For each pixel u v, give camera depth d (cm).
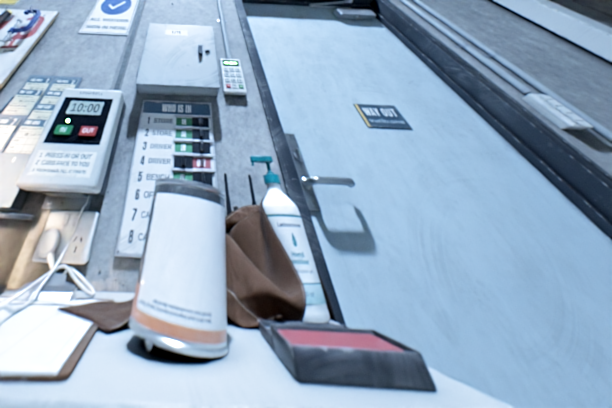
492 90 80.8
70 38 93.1
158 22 103.9
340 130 76.2
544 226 58.4
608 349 44.0
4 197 47.3
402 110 83.2
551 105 73.7
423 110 83.6
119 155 59.4
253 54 89.7
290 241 33.6
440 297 48.3
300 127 76.4
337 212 58.9
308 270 31.4
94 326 23.5
